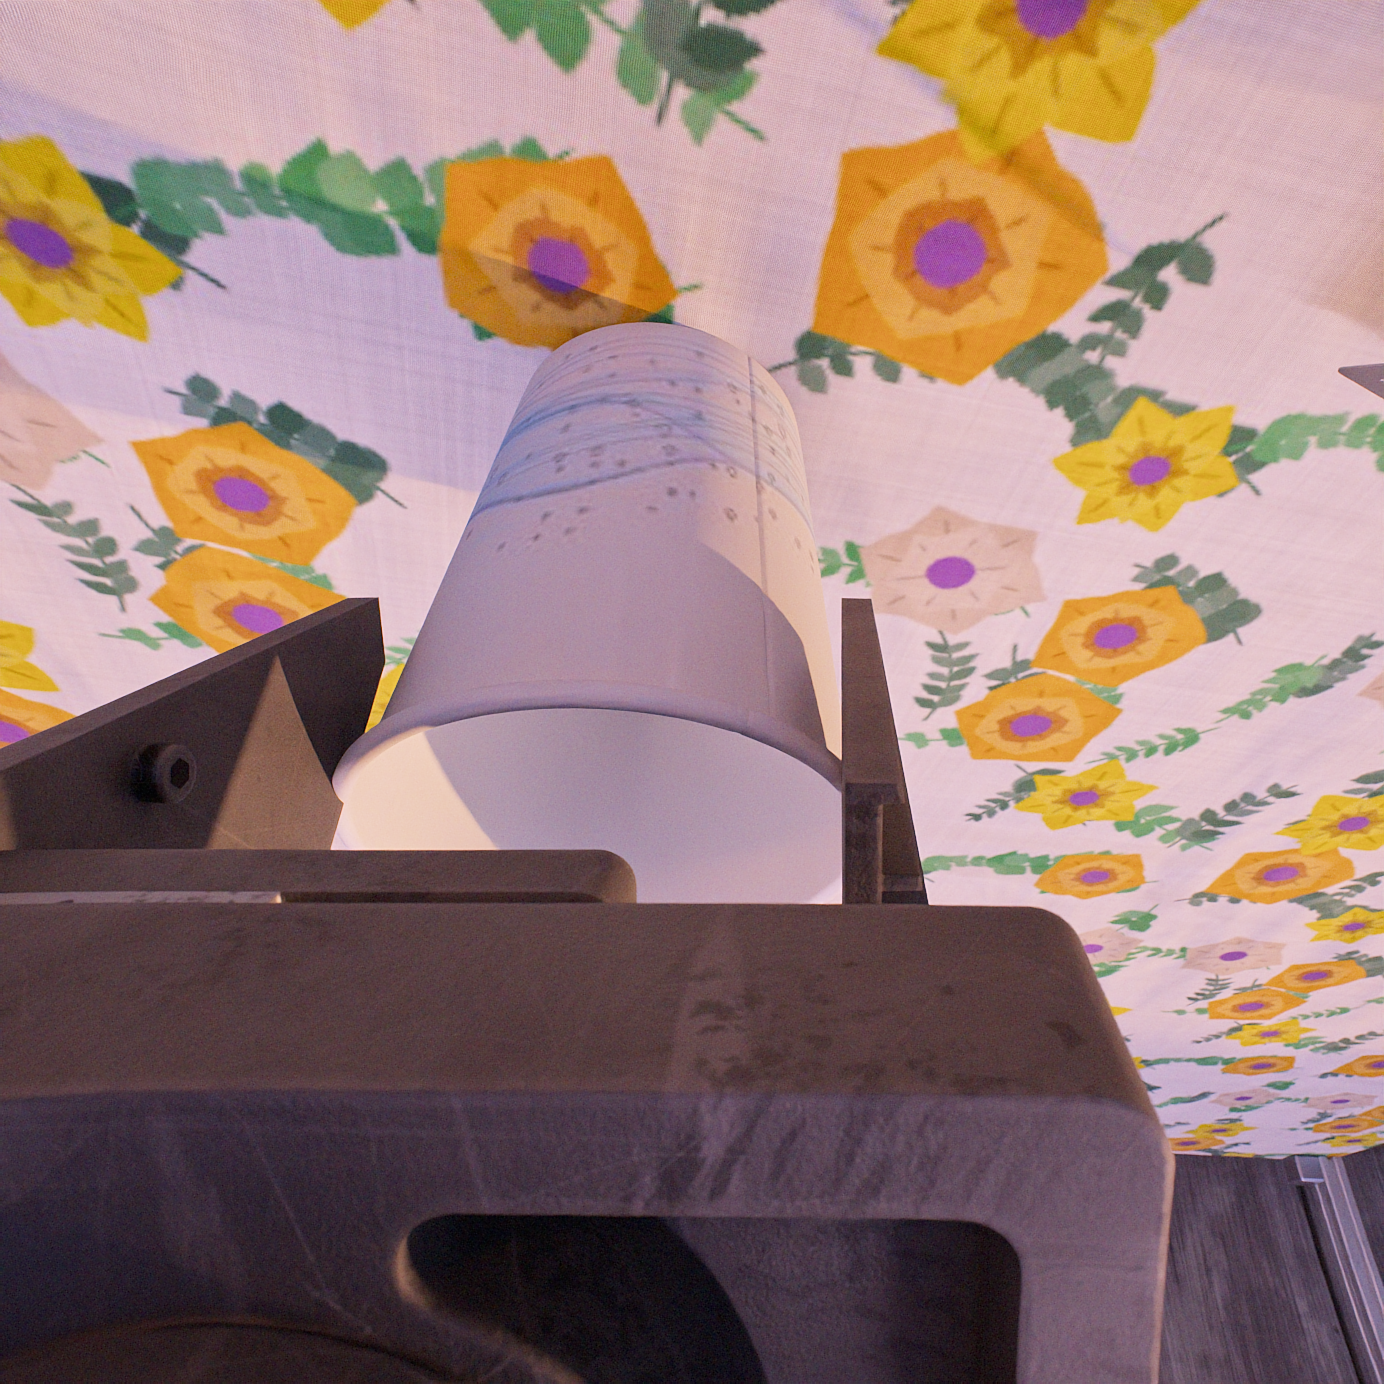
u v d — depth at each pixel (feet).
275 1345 0.167
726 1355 0.212
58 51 0.502
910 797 1.092
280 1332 0.169
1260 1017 1.690
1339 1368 2.550
